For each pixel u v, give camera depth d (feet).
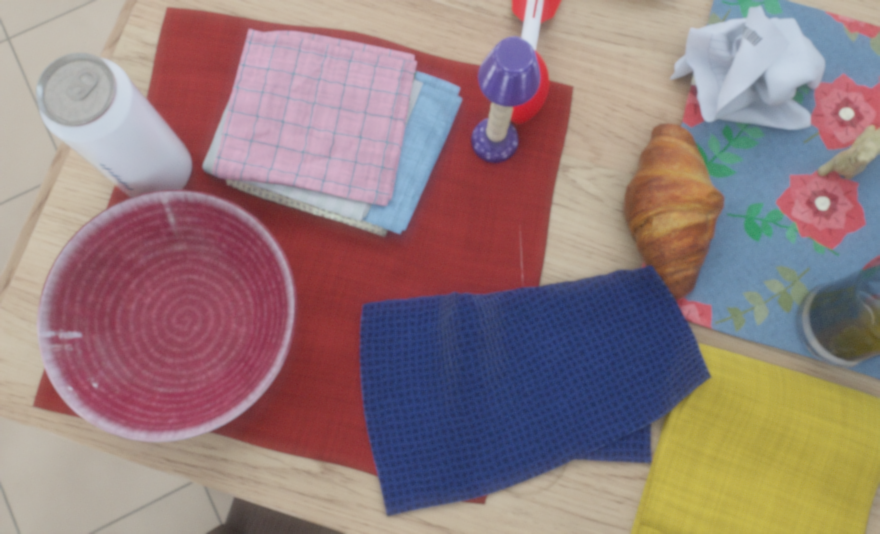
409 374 2.254
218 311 2.253
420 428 2.221
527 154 2.412
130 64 2.479
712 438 2.193
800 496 2.164
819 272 2.321
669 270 2.229
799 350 2.273
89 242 2.169
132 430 2.045
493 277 2.330
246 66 2.405
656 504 2.173
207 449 2.228
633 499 2.198
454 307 2.199
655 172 2.262
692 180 2.218
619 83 2.464
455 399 2.205
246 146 2.339
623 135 2.427
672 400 2.190
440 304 2.290
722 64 2.398
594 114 2.442
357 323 2.302
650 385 2.246
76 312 2.170
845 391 2.221
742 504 2.172
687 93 2.456
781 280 2.316
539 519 2.187
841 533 2.155
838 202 2.365
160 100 2.450
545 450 2.210
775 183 2.379
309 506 2.195
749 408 2.167
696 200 2.203
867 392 2.260
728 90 2.286
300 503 2.197
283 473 2.214
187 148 2.417
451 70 2.471
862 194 2.373
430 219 2.369
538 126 2.431
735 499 2.175
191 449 2.228
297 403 2.252
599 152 2.416
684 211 2.211
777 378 2.208
